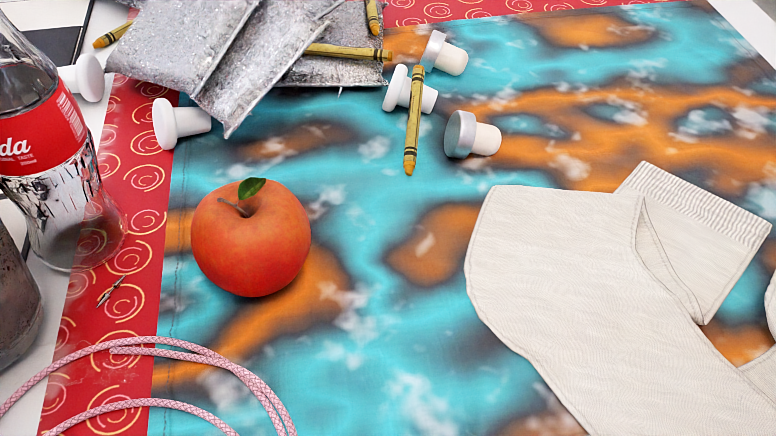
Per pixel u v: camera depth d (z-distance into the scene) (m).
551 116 0.471
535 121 0.467
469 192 0.417
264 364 0.333
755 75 0.507
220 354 0.337
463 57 0.490
